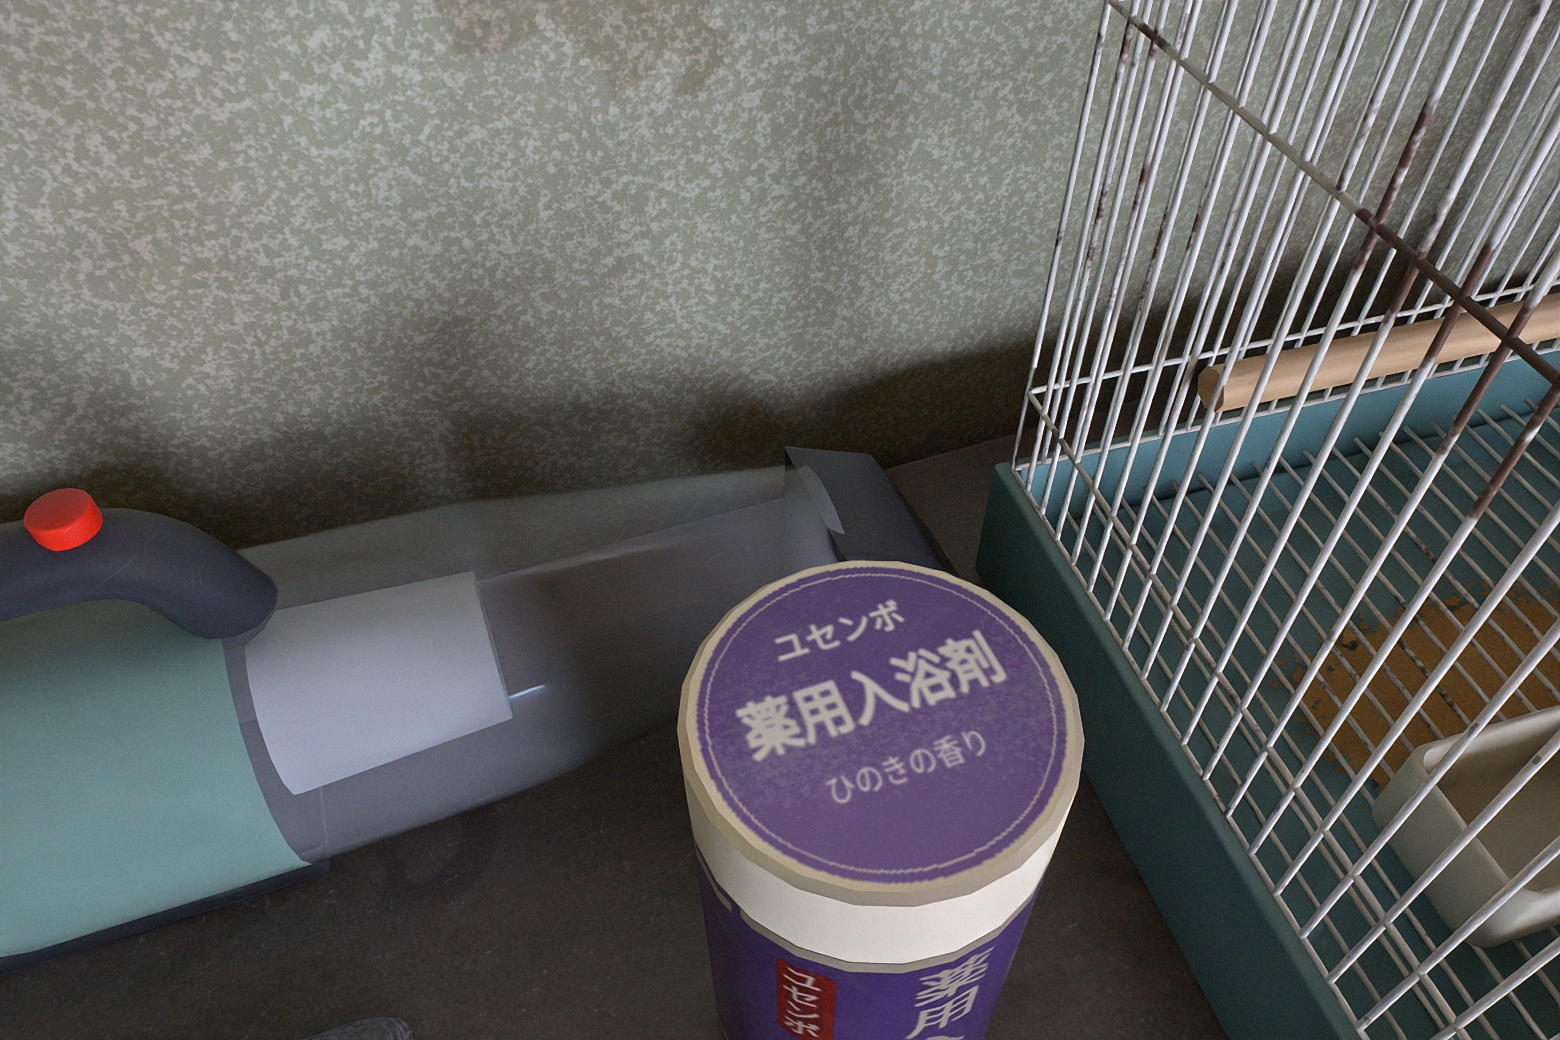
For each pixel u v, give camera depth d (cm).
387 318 38.6
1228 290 53.4
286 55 31.6
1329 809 38.4
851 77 38.4
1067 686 23.9
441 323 39.5
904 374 49.6
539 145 36.2
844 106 39.1
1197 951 34.7
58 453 37.8
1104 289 50.3
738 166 39.3
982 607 25.4
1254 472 46.4
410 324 39.1
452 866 38.1
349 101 33.1
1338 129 48.5
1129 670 35.8
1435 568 22.3
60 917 31.5
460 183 36.1
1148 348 54.4
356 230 36.0
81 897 31.2
